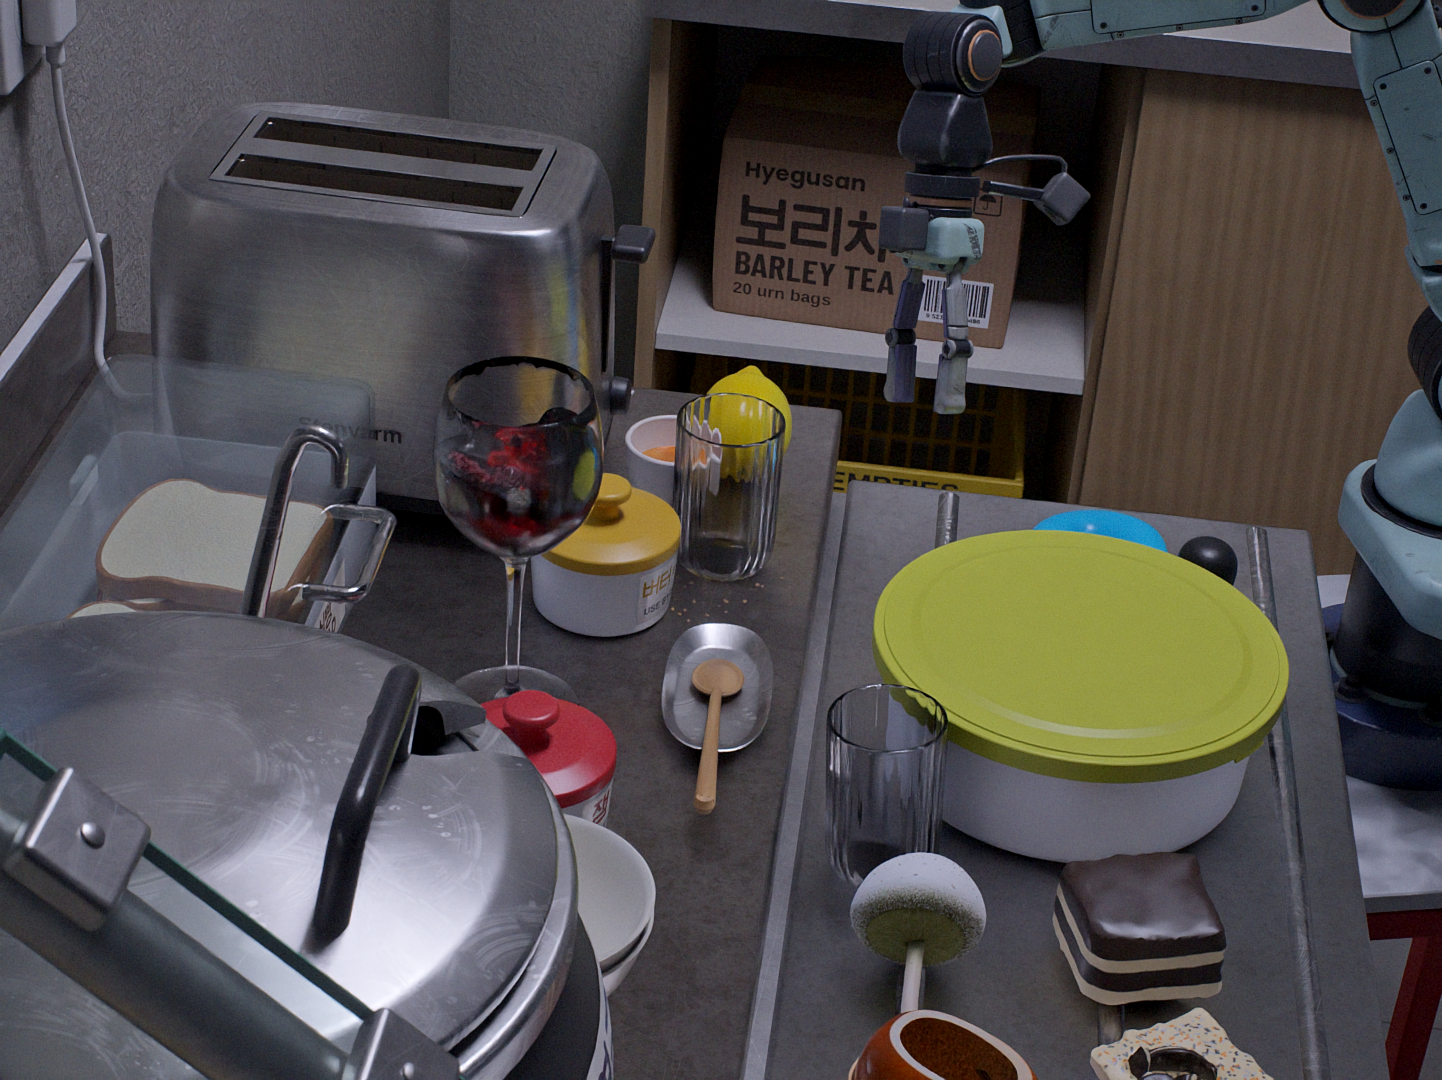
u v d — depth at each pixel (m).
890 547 1.786
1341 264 2.607
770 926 1.452
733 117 2.760
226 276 1.611
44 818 0.658
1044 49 1.635
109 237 1.826
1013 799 1.484
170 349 1.652
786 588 1.638
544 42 3.147
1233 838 1.540
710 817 1.441
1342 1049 1.394
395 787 0.961
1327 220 2.584
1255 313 2.644
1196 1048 1.326
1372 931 1.752
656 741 1.496
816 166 2.713
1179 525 1.834
